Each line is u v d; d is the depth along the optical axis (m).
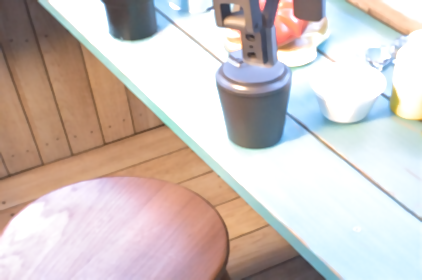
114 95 2.264
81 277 1.115
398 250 0.872
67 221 1.202
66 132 2.279
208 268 1.115
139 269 1.122
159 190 1.245
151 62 1.181
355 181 0.961
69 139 2.303
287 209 0.929
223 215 2.143
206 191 2.220
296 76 1.138
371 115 1.060
